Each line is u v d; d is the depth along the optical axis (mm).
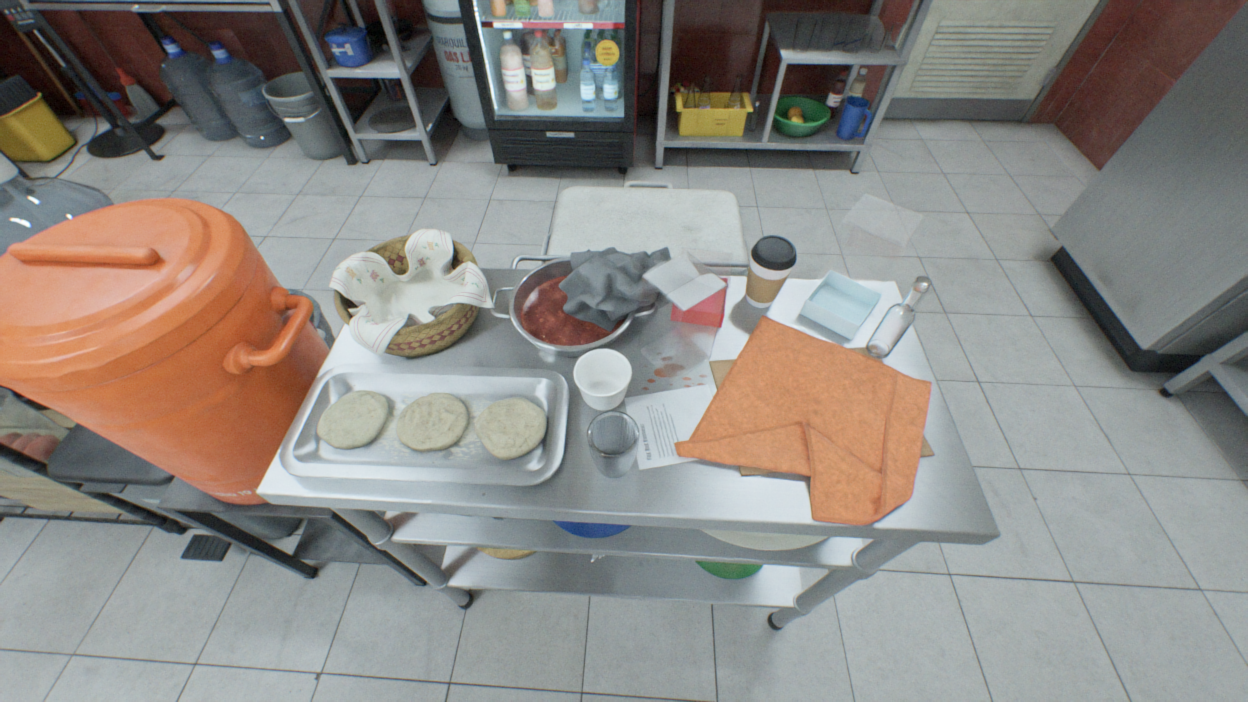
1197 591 1302
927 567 1346
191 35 2700
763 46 2498
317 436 649
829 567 812
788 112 2479
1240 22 1383
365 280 762
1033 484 1487
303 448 628
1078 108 2632
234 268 667
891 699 1167
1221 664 1202
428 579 1046
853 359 712
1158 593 1300
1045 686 1179
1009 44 2490
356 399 665
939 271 2059
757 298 762
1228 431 1588
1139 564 1344
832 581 892
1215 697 1162
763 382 689
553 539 835
